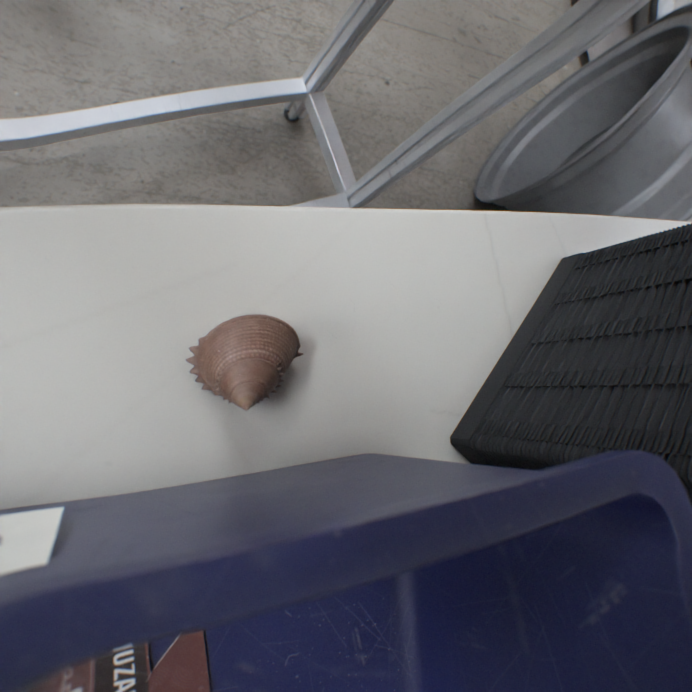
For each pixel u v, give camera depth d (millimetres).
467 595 160
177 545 83
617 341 178
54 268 146
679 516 101
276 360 156
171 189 999
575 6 506
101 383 150
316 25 1193
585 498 86
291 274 182
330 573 63
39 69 897
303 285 184
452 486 109
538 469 173
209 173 1038
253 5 1117
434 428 206
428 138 781
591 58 1540
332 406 185
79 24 937
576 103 1338
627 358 170
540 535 133
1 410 136
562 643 126
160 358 158
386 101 1271
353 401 189
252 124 1093
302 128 1150
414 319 206
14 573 72
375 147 1242
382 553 66
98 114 814
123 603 51
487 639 151
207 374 153
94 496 146
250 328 151
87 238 151
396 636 185
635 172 986
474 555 156
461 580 162
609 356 175
